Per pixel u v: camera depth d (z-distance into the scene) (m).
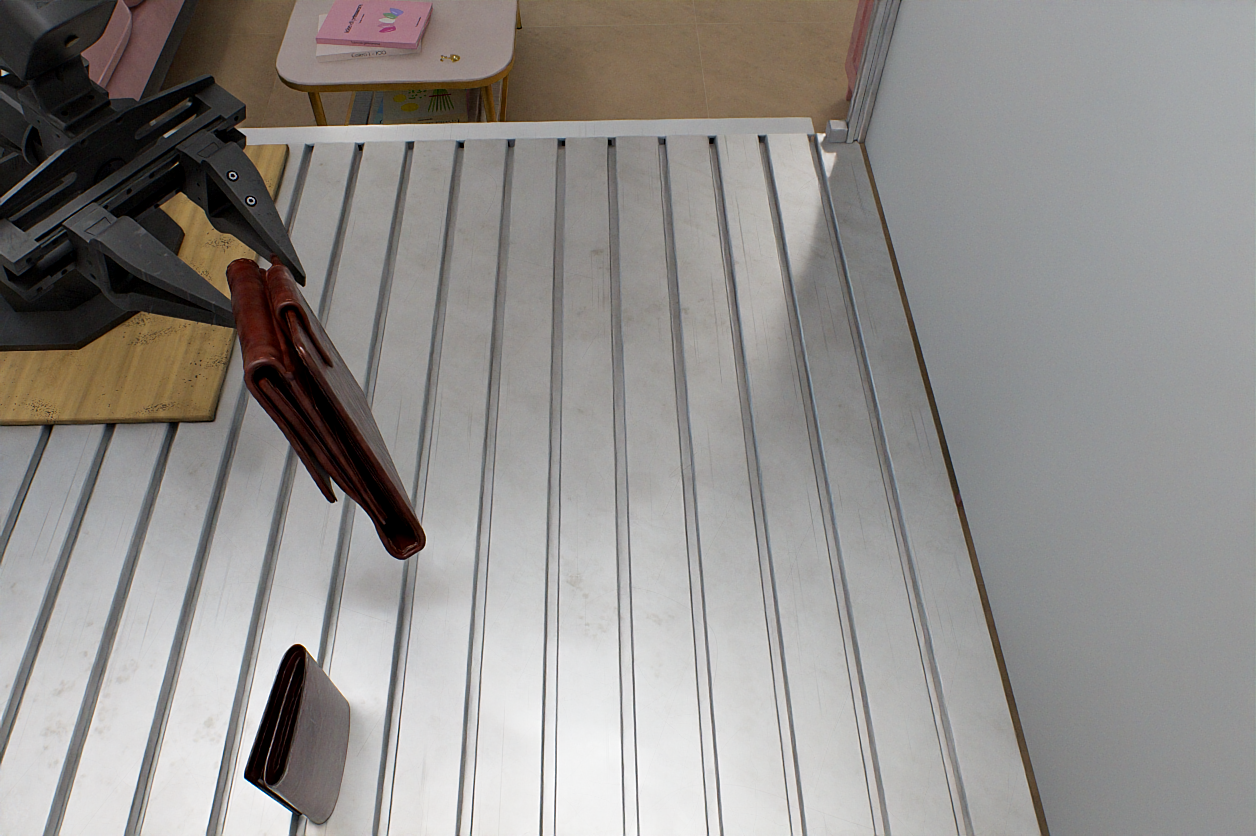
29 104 0.434
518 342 0.830
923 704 0.641
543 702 0.644
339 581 0.709
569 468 0.753
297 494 0.740
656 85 2.536
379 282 0.873
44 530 0.721
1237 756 0.408
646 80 2.549
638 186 0.950
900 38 0.858
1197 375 0.433
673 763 0.619
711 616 0.679
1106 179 0.509
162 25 2.257
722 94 2.512
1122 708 0.503
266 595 0.702
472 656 0.674
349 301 0.859
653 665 0.658
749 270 0.881
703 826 0.596
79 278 0.818
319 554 0.709
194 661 0.660
